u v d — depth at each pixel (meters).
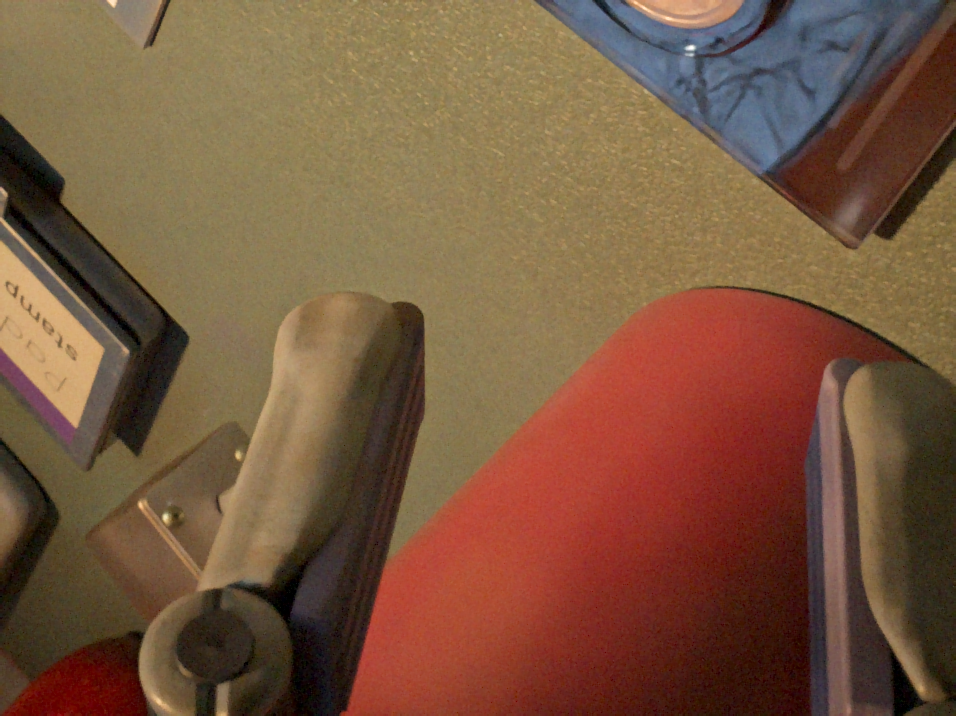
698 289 0.263
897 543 0.142
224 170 0.345
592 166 0.268
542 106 0.268
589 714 0.201
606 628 0.209
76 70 0.365
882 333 0.244
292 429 0.153
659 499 0.224
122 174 0.375
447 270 0.309
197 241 0.368
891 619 0.137
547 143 0.272
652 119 0.253
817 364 0.240
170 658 0.135
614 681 0.204
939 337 0.237
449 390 0.330
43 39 0.368
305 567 0.143
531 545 0.222
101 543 0.414
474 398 0.325
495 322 0.308
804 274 0.248
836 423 0.153
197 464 0.392
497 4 0.263
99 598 0.529
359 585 0.145
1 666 0.647
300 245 0.340
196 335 0.391
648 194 0.262
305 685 0.144
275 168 0.331
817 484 0.156
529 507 0.229
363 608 0.149
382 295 0.329
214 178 0.349
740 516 0.221
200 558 0.383
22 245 0.394
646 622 0.210
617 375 0.250
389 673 0.209
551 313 0.295
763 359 0.242
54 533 0.526
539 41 0.261
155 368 0.415
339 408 0.154
